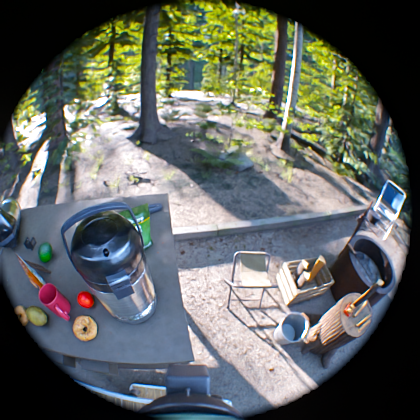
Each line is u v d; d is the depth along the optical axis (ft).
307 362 3.139
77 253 0.953
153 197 3.190
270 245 6.651
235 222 7.006
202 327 4.247
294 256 6.234
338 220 8.036
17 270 1.620
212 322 4.373
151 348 1.352
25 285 1.501
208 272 5.671
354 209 8.323
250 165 10.781
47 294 1.374
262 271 4.355
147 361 1.237
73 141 8.138
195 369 0.355
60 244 2.174
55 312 1.287
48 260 1.856
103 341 1.308
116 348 1.283
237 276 5.586
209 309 4.684
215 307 4.739
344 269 4.487
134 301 1.260
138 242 1.174
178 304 1.764
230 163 10.079
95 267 0.942
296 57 9.011
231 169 10.606
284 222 7.224
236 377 3.095
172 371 0.332
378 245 4.624
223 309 4.694
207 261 6.006
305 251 6.409
